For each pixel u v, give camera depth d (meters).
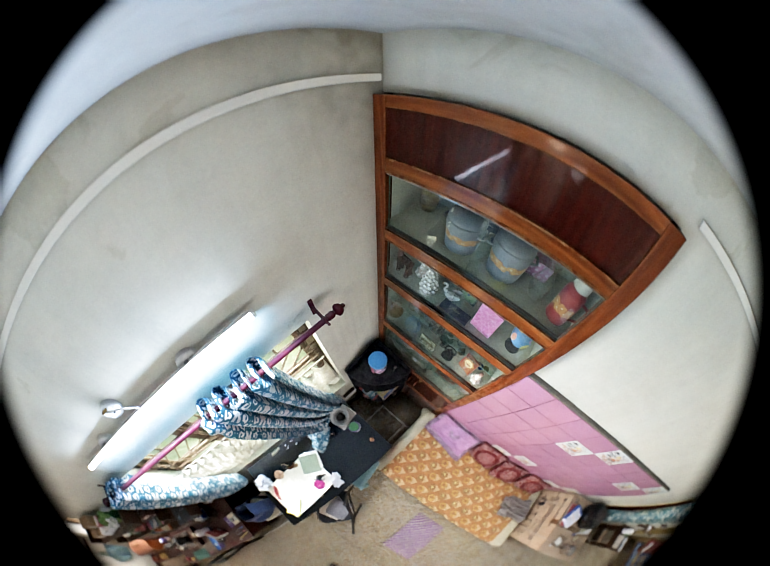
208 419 0.567
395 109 0.490
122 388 0.327
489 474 1.518
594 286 0.361
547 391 0.692
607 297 0.339
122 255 0.258
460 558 1.051
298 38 0.259
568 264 0.399
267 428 0.945
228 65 0.218
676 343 0.186
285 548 1.175
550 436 0.808
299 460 1.442
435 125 0.451
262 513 1.060
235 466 1.284
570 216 0.343
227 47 0.187
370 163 0.671
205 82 0.213
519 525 1.050
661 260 0.184
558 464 0.866
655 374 0.260
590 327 0.411
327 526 1.454
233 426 0.686
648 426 0.274
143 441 0.423
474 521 1.205
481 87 0.333
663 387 0.226
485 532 1.083
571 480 0.815
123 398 0.332
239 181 0.408
